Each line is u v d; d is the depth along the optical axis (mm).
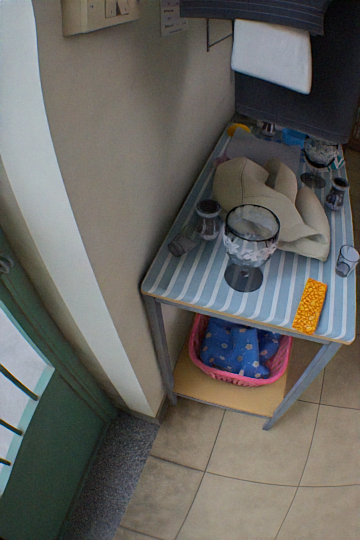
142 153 534
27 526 570
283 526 835
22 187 375
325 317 570
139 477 1039
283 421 1187
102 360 773
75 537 782
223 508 940
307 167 907
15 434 596
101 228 464
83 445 979
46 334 658
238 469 1061
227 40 868
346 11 230
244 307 590
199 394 1083
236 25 274
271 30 264
